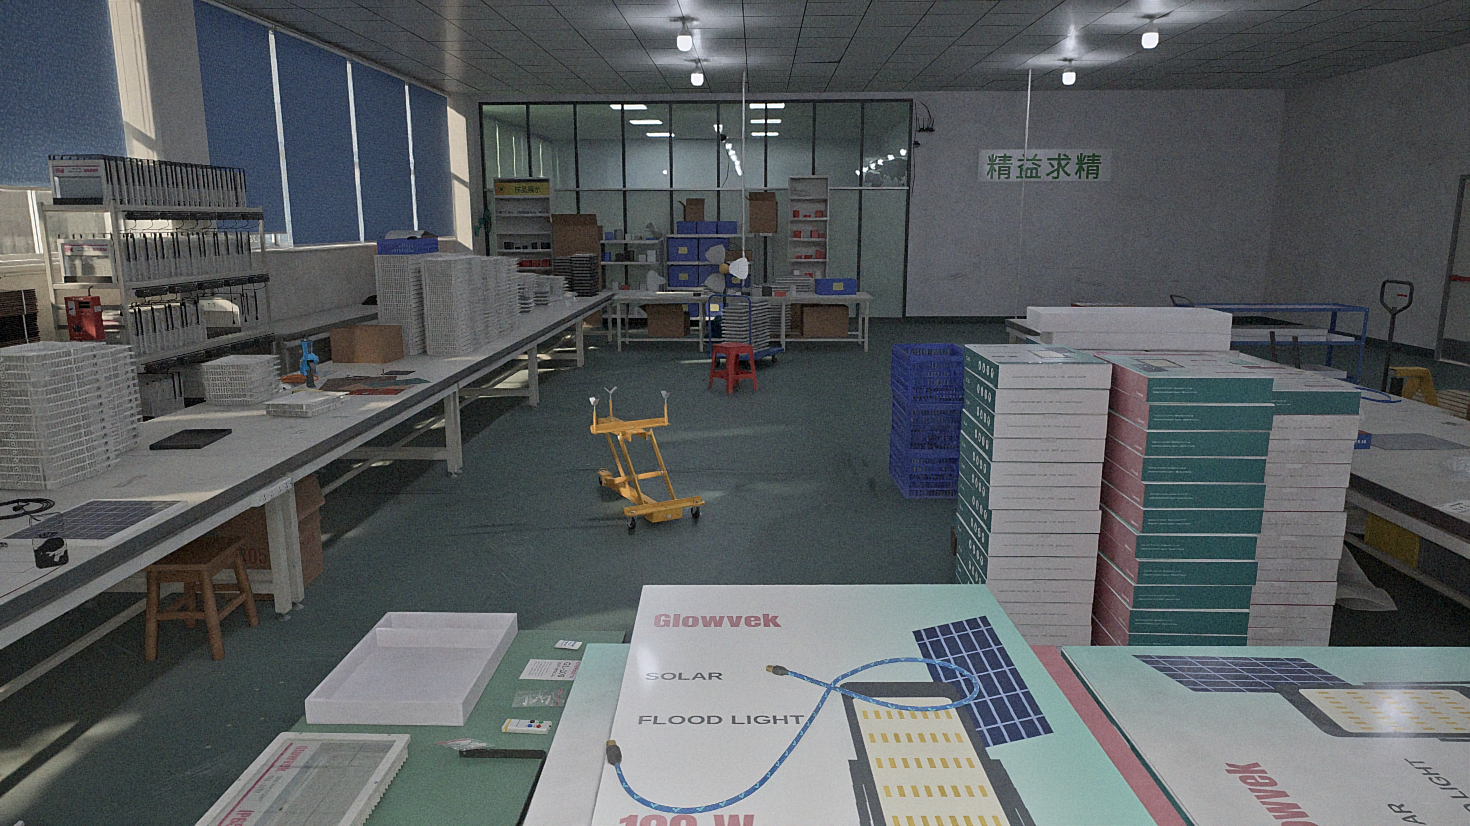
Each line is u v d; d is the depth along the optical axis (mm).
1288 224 15158
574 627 4157
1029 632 3454
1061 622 3434
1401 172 12501
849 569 4833
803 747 980
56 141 6763
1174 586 3128
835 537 5320
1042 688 1101
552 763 1135
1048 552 3385
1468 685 1317
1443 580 4468
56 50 6760
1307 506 3326
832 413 8712
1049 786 911
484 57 12070
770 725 1023
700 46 11352
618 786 914
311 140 10623
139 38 7418
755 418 8505
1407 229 12382
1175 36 10824
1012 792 902
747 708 1059
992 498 3356
